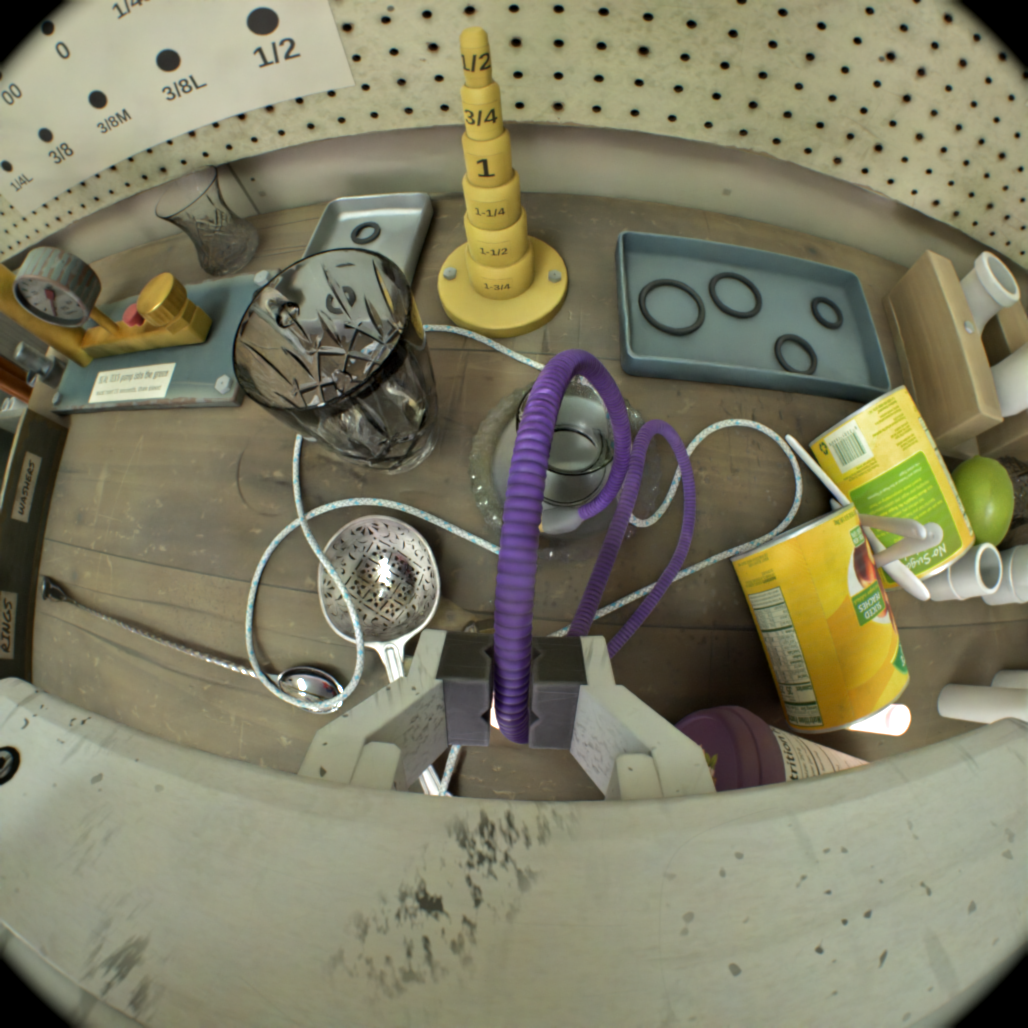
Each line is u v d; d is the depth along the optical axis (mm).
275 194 342
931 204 224
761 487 276
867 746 233
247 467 298
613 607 261
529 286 301
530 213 334
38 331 253
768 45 162
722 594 264
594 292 313
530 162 314
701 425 287
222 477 297
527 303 299
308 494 290
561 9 170
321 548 282
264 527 287
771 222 329
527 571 85
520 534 85
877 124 182
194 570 284
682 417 289
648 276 311
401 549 271
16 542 264
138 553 289
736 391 291
